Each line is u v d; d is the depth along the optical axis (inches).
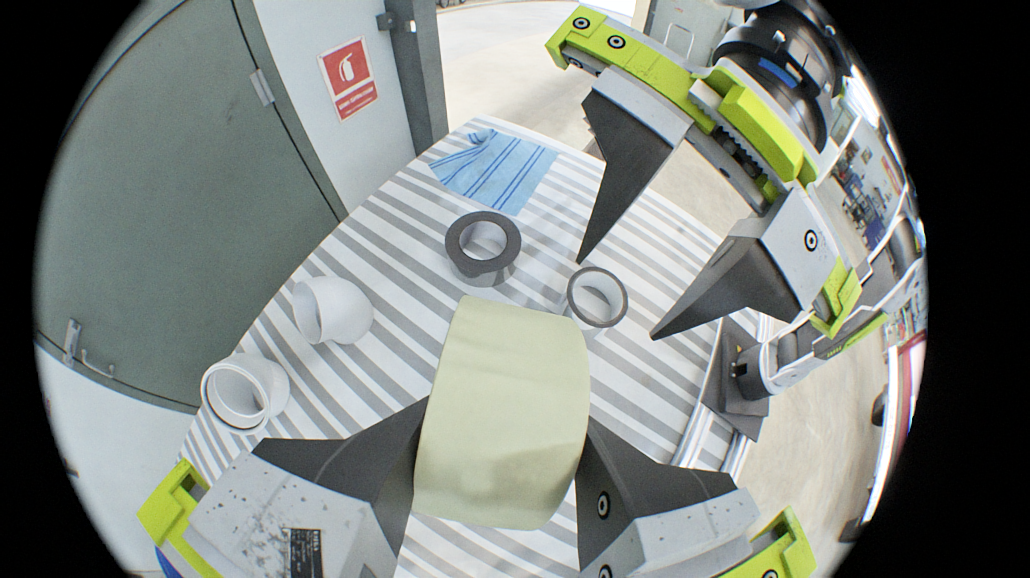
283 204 23.63
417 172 23.41
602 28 2.95
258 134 16.79
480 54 105.13
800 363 7.38
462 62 99.59
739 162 2.87
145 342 12.96
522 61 99.78
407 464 2.74
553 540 11.56
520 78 89.35
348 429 14.57
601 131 3.36
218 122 12.60
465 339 3.58
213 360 22.63
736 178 2.81
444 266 19.10
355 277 18.96
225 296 21.76
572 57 3.53
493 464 2.92
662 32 95.96
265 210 22.01
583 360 3.58
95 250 5.40
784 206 2.10
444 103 29.02
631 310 17.38
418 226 20.67
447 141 25.37
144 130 6.38
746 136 2.14
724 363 13.69
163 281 13.92
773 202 2.44
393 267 19.19
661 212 21.17
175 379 17.52
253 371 11.93
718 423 13.50
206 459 12.45
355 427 14.64
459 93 83.15
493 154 24.13
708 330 16.44
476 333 3.69
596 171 23.22
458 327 3.72
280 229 24.89
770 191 2.42
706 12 61.53
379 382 15.84
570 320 4.53
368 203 22.02
